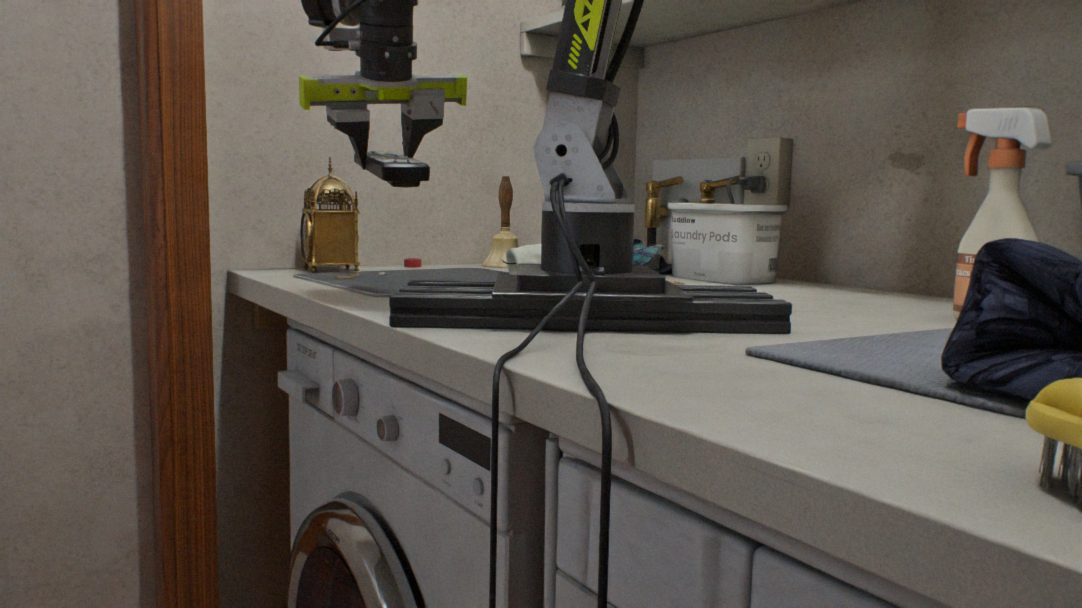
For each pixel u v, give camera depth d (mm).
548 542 773
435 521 940
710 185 1541
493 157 1625
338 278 1250
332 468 1221
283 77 1410
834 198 1383
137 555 1379
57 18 1240
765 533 531
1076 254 1083
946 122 1218
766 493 436
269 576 1494
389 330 839
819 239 1411
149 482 1375
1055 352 541
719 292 914
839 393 585
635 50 1741
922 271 1260
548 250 878
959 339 568
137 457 1362
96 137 1282
